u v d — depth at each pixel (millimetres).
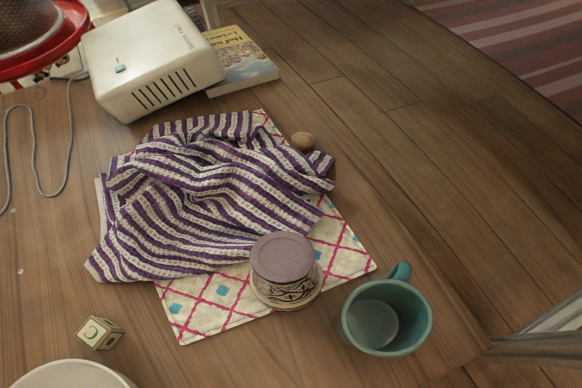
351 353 347
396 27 1351
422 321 287
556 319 535
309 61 1222
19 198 454
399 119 1063
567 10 1425
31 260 405
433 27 1355
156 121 520
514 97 1125
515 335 549
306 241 282
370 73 1182
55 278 392
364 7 1442
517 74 1184
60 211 441
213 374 338
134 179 399
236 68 548
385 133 1033
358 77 1171
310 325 364
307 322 365
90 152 493
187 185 387
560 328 528
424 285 383
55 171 477
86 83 580
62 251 411
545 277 793
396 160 980
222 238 404
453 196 917
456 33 1323
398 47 1271
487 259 823
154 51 454
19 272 395
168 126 504
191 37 452
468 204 904
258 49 575
